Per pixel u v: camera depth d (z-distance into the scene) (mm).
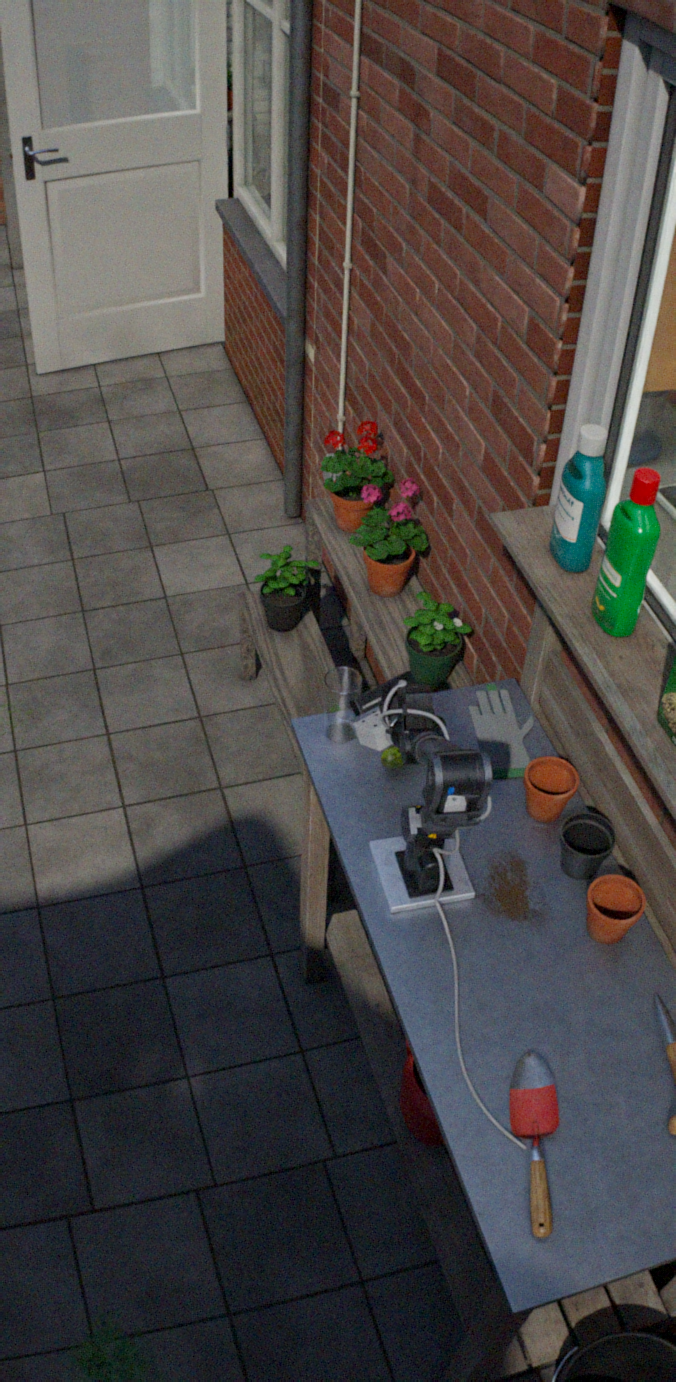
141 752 3408
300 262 3482
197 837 3194
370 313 3026
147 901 3038
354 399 3319
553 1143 1684
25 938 2940
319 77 3005
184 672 3648
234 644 3746
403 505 2753
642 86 1638
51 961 2894
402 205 2620
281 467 4421
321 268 3392
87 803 3265
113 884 3072
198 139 4447
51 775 3334
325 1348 2231
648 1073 1768
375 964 2694
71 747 3412
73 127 4225
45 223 4468
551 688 2265
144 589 3926
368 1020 2588
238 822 3235
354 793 2169
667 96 1609
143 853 3149
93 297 4791
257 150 6085
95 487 4344
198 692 3586
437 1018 1839
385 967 1905
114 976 2871
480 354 2366
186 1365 2192
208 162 4536
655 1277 2273
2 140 5247
